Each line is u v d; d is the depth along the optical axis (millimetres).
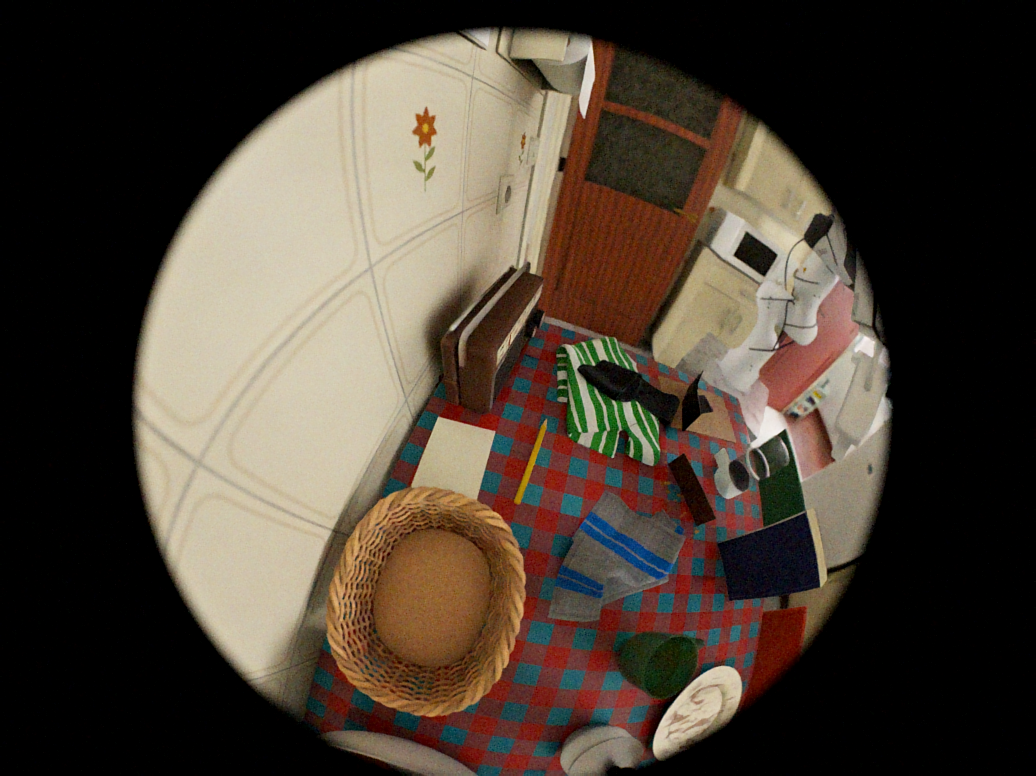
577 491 359
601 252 1327
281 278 107
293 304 125
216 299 69
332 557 231
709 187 771
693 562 303
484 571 280
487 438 382
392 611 232
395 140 128
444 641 222
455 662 207
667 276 1275
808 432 1655
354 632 208
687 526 338
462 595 259
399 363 303
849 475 561
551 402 442
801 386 1395
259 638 99
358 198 135
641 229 1123
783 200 529
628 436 422
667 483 378
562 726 163
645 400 463
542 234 1373
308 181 88
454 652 215
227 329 82
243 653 73
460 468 351
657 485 375
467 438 378
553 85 253
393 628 220
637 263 1296
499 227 478
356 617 201
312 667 167
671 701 171
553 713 176
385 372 277
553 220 1257
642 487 371
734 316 1107
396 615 230
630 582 266
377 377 263
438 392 425
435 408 407
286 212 87
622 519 338
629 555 304
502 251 569
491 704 181
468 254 386
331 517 225
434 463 349
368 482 297
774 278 828
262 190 63
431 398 417
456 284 389
